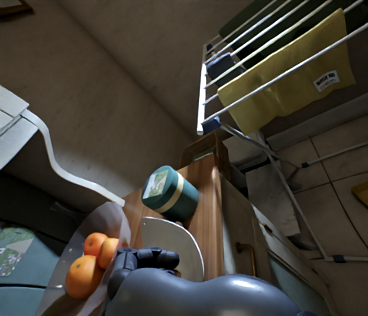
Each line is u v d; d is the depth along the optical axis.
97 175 0.805
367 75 1.146
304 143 1.408
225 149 1.030
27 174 0.558
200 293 0.106
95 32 1.108
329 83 0.497
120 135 0.983
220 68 0.650
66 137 0.769
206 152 1.039
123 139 0.987
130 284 0.121
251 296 0.097
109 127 0.951
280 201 1.009
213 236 0.367
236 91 0.524
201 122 0.512
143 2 0.997
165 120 1.344
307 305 0.646
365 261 0.900
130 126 1.062
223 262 0.351
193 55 1.146
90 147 0.831
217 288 0.104
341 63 0.456
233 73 0.656
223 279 0.109
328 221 1.053
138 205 0.581
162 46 1.129
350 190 1.073
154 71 1.228
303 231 1.100
